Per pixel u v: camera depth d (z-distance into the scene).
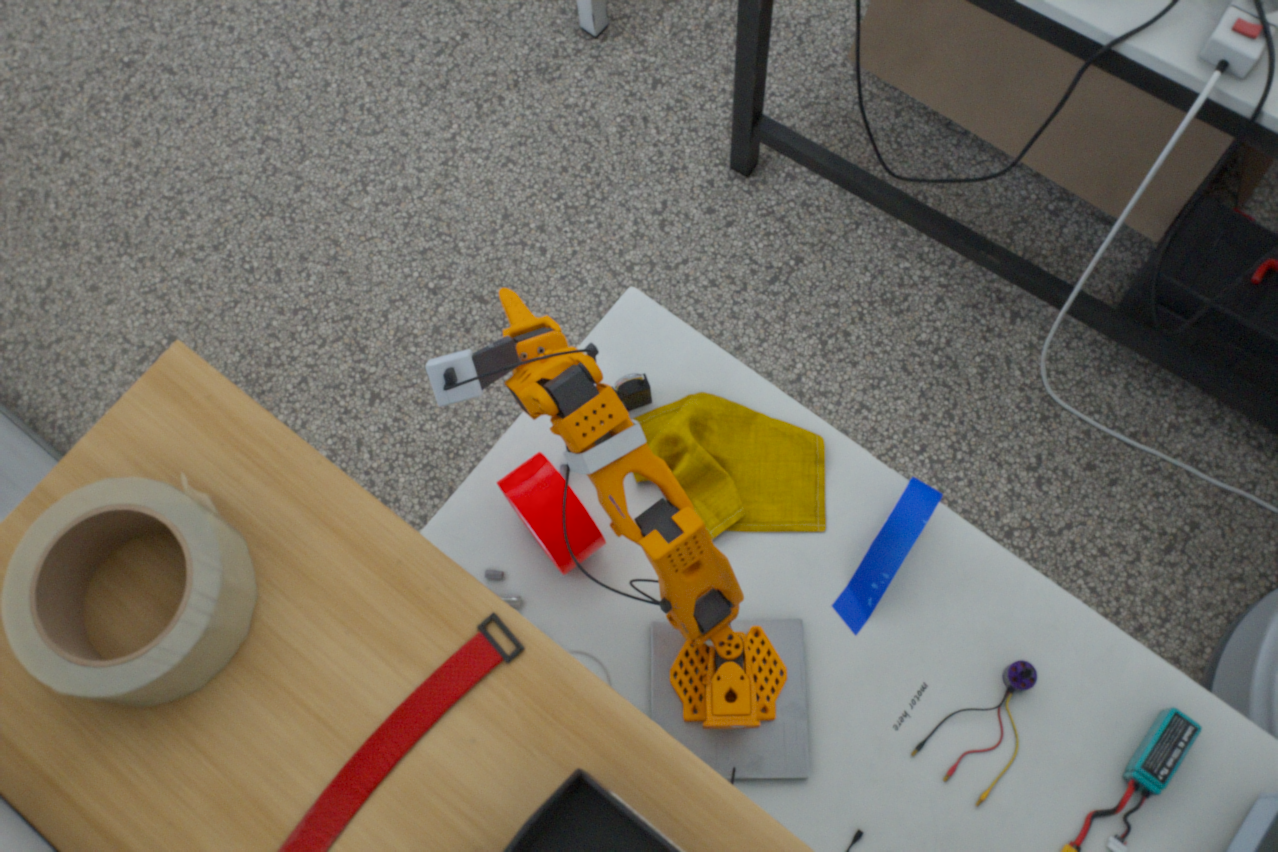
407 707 0.598
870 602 1.129
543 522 1.065
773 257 2.091
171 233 2.143
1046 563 1.901
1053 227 2.094
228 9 2.298
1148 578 1.888
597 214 2.129
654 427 1.200
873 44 1.998
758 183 2.140
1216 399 1.981
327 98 2.226
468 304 2.079
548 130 2.189
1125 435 1.966
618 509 0.918
